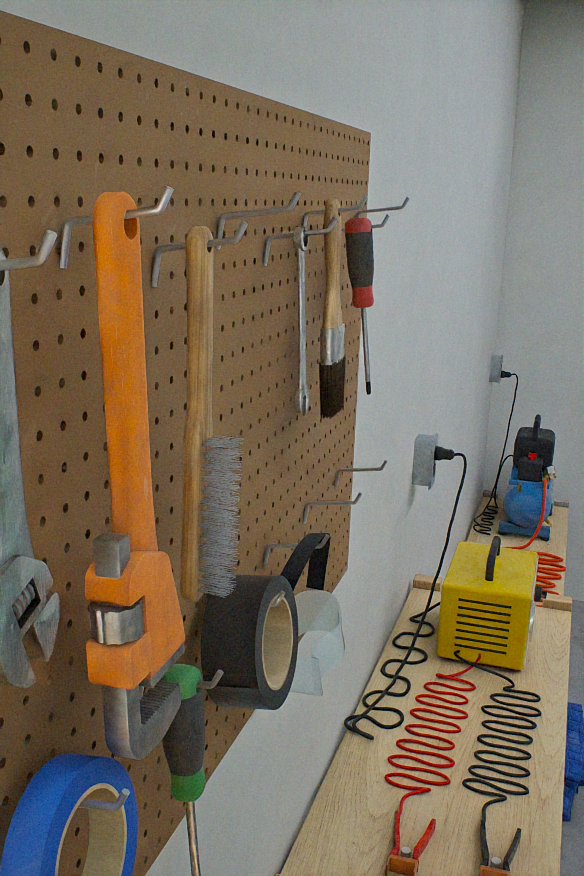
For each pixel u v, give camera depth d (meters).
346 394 1.218
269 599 0.778
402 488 1.909
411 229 1.685
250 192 0.789
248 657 0.743
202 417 0.631
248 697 0.758
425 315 1.953
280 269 0.892
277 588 0.798
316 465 1.108
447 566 2.959
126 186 0.576
